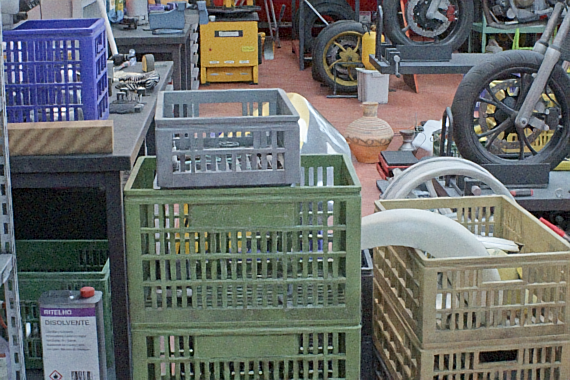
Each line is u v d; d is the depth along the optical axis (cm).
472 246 270.5
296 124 227.7
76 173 277.4
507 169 483.9
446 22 693.9
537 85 474.4
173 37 572.6
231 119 225.4
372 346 358.0
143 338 235.9
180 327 236.1
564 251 273.8
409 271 278.0
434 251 269.8
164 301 234.4
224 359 237.9
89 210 361.2
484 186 483.6
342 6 1116.1
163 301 234.3
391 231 269.8
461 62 690.5
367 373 332.5
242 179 228.6
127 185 232.9
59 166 274.2
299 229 231.9
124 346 288.3
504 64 478.0
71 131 274.7
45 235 362.3
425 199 319.4
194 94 262.2
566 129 486.9
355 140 666.0
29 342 325.0
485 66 478.9
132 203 229.1
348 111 861.6
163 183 227.0
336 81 930.7
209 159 254.6
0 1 282.8
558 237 278.9
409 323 277.9
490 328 267.6
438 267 262.1
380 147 668.0
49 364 298.0
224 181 228.2
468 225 323.0
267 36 1346.3
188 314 235.2
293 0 1239.1
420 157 678.3
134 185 238.5
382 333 317.6
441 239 269.3
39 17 471.8
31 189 363.3
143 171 259.2
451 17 691.1
